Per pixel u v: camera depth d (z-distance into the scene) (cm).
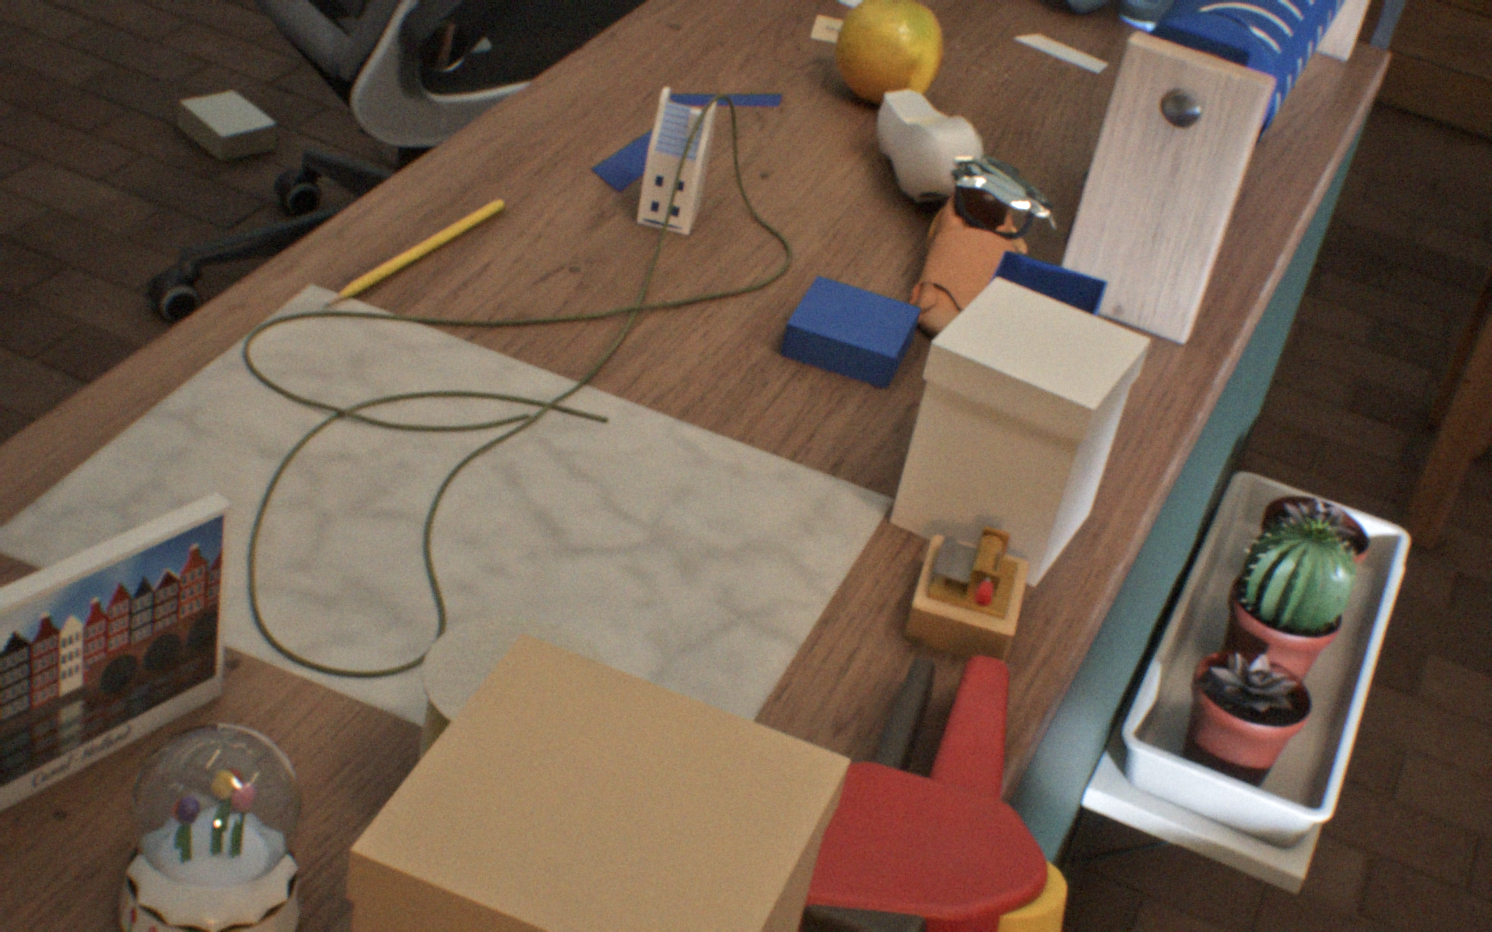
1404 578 289.9
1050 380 111.9
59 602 87.7
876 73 158.3
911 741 100.7
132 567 90.1
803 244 143.2
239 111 328.9
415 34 240.9
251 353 121.5
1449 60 413.5
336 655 102.5
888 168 154.4
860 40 158.1
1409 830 248.4
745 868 74.0
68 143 320.5
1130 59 133.6
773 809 76.6
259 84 346.3
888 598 113.7
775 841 75.3
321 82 350.6
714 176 148.7
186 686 96.7
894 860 90.1
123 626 91.4
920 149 145.6
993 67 172.2
